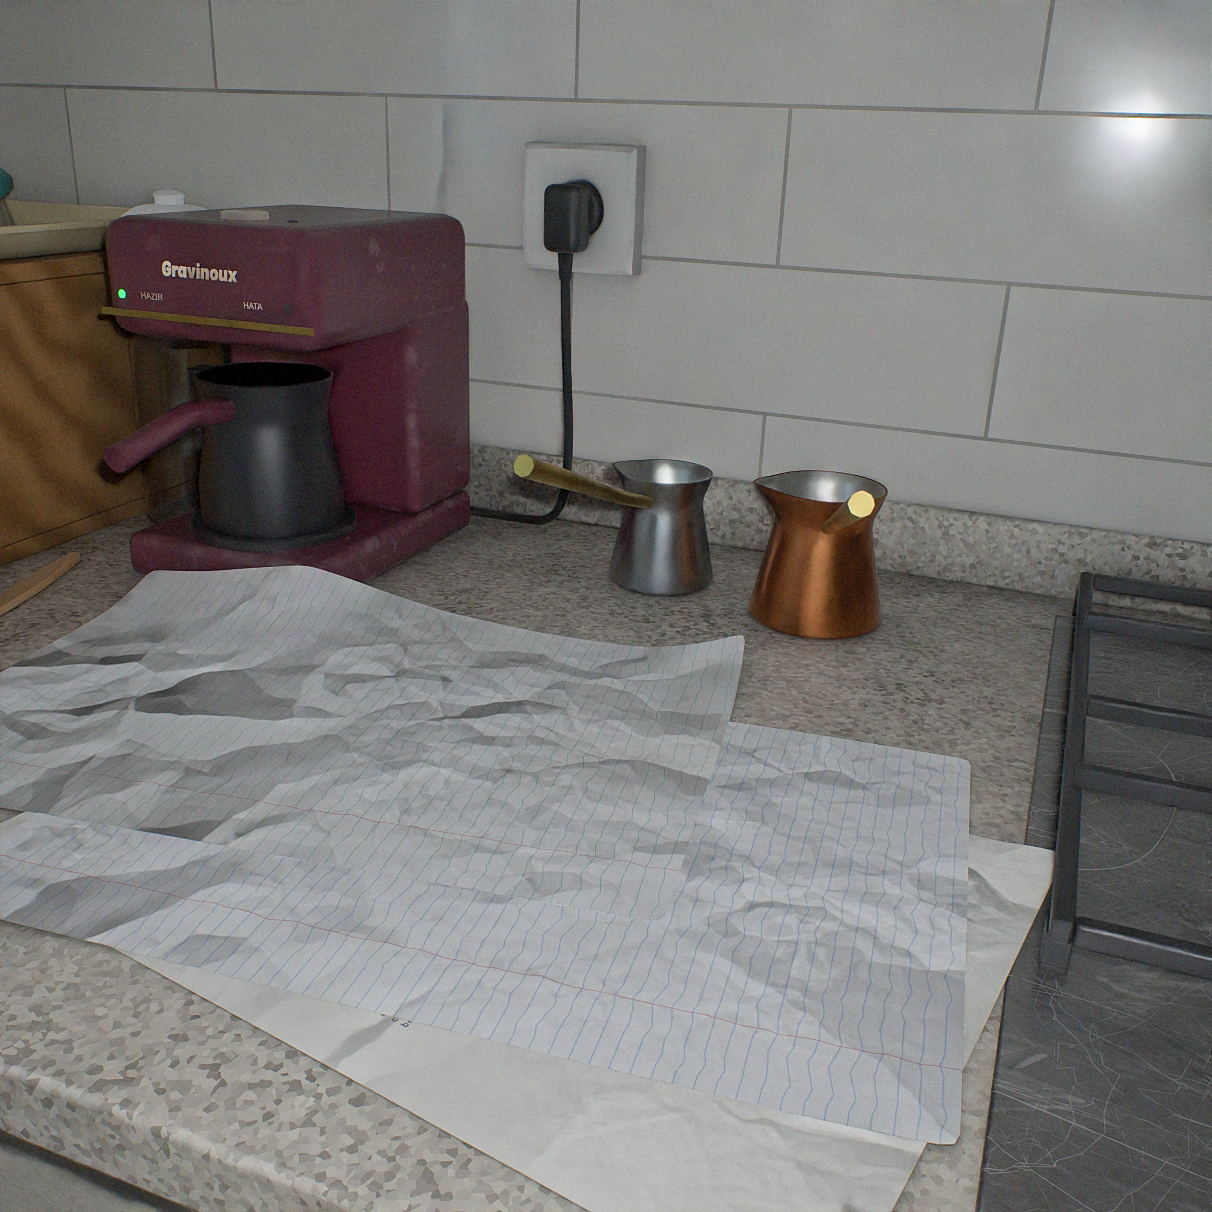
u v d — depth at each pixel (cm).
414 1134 36.0
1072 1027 40.8
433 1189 34.2
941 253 77.0
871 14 74.0
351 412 81.9
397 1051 39.2
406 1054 39.1
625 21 79.5
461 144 86.6
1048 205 73.8
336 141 90.2
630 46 79.9
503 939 44.7
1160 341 74.0
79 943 43.8
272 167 92.9
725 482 86.9
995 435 79.5
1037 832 52.4
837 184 78.0
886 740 60.8
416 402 80.3
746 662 69.2
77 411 83.6
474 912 46.1
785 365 83.1
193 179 95.9
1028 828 52.7
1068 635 73.7
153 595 74.2
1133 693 66.1
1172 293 72.9
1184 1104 37.7
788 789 55.7
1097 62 70.4
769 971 43.5
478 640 70.3
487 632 71.2
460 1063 38.8
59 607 73.5
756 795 55.0
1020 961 44.0
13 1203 46.1
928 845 51.5
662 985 42.6
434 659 67.7
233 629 70.1
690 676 66.7
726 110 79.0
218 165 94.6
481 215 87.8
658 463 81.7
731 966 43.7
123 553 82.9
